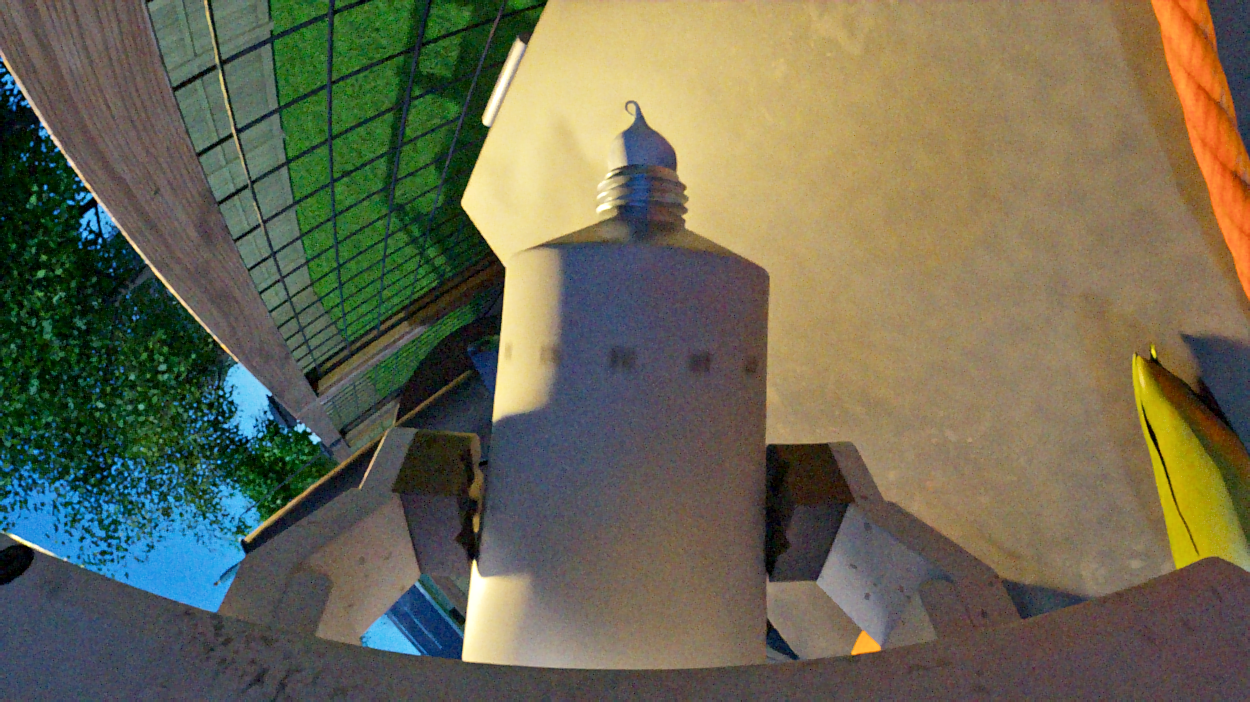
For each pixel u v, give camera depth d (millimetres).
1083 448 123
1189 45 52
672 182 85
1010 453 145
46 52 158
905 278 145
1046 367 123
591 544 71
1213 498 73
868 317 162
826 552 84
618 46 170
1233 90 54
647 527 71
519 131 238
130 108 250
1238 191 57
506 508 77
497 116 244
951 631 56
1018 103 95
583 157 217
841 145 136
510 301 80
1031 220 107
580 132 210
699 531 73
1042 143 96
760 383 79
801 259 169
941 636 55
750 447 78
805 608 300
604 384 70
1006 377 134
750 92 147
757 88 144
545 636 74
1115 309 100
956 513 175
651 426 70
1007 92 95
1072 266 104
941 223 127
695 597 74
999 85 96
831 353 182
